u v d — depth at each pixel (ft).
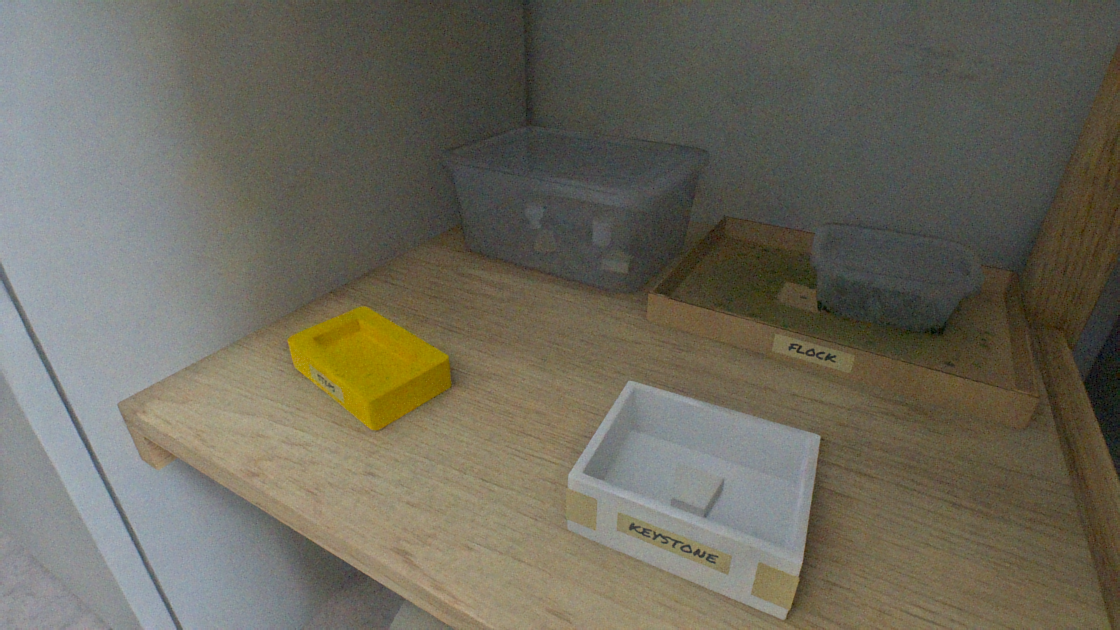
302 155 1.450
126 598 1.328
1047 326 1.559
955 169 1.727
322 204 1.537
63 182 1.037
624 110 2.168
